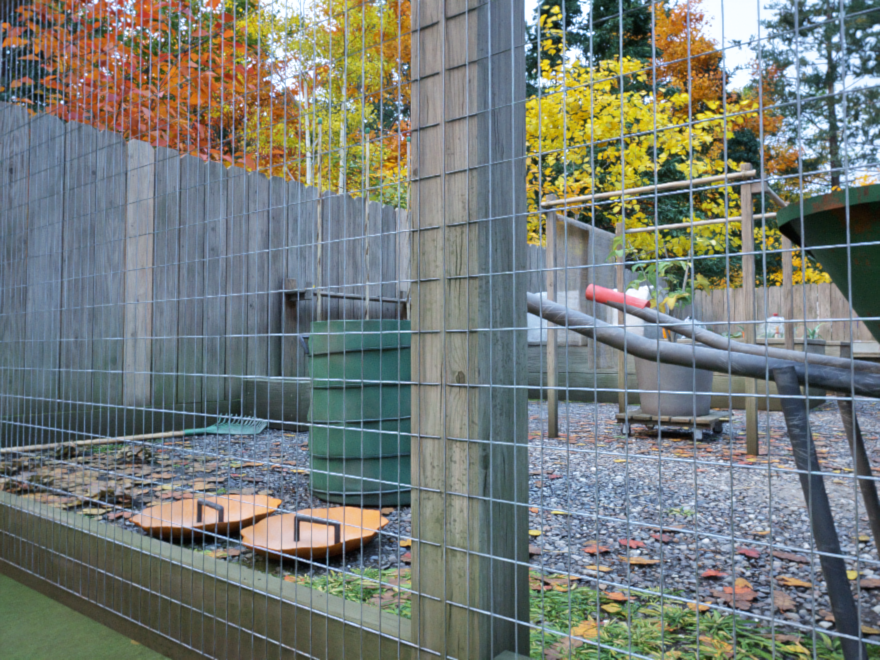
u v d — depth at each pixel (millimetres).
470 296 615
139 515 1502
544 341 5575
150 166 3366
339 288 4415
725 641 933
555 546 1410
